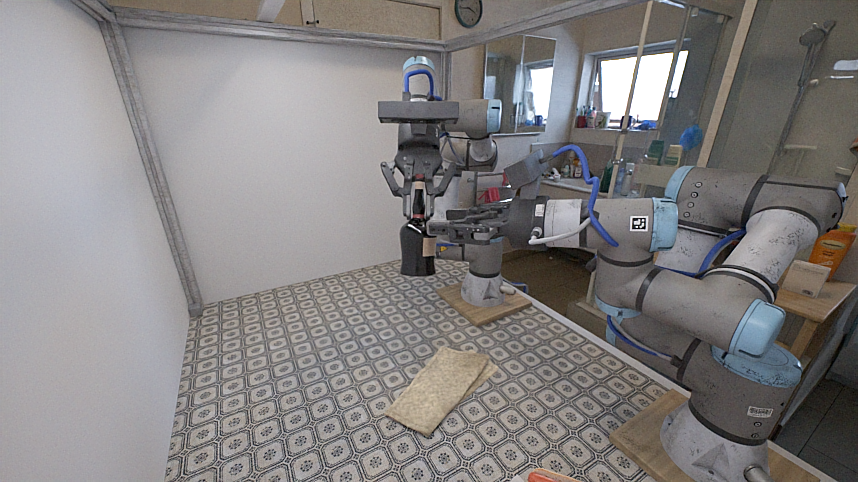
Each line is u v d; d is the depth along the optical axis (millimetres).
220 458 540
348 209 1093
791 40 1859
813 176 1887
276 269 1040
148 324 584
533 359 749
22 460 256
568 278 2926
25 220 320
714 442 469
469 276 935
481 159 825
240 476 513
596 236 398
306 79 911
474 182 2633
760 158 2060
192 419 608
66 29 510
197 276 937
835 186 390
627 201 391
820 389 1755
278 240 1015
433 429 574
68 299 362
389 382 688
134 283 561
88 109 527
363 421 602
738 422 445
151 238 712
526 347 787
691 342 487
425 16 2114
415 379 683
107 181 541
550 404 634
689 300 364
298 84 906
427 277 1120
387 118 505
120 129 664
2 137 313
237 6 1631
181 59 772
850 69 1708
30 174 343
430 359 751
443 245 895
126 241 566
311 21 1797
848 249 1138
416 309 940
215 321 892
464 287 970
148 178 791
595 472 515
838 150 1793
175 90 785
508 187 2775
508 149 2822
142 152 769
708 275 386
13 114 337
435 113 504
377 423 598
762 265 368
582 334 836
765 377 413
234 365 737
